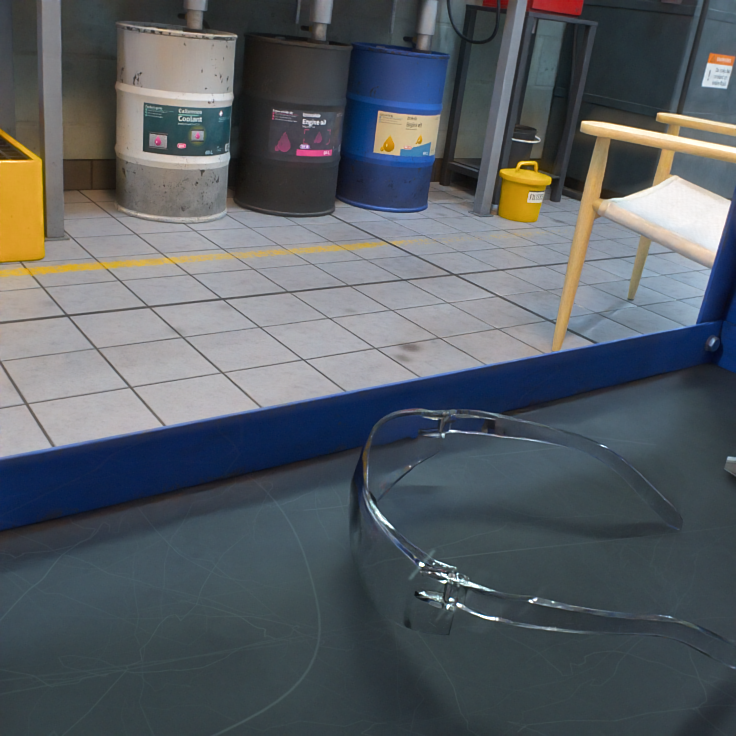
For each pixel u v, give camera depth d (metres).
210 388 1.630
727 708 0.307
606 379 0.574
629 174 3.777
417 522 0.397
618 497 0.441
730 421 0.549
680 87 3.542
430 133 3.147
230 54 2.613
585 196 1.875
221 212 2.813
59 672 0.285
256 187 2.923
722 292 0.626
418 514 0.403
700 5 3.410
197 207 2.705
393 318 2.120
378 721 0.283
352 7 3.281
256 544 0.366
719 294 0.625
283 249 2.567
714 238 1.943
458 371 0.483
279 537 0.373
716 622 0.354
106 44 2.803
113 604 0.319
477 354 1.965
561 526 0.409
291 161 2.858
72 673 0.285
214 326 1.926
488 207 3.331
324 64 2.766
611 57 3.764
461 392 0.491
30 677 0.281
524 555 0.383
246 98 2.855
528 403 0.533
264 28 3.106
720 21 3.525
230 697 0.285
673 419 0.541
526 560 0.379
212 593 0.333
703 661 0.330
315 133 2.850
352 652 0.312
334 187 3.038
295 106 2.788
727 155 1.659
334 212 3.088
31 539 0.349
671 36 3.506
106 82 2.852
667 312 2.452
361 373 1.784
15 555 0.338
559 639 0.332
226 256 2.430
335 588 0.345
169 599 0.326
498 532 0.397
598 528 0.411
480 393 0.501
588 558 0.386
